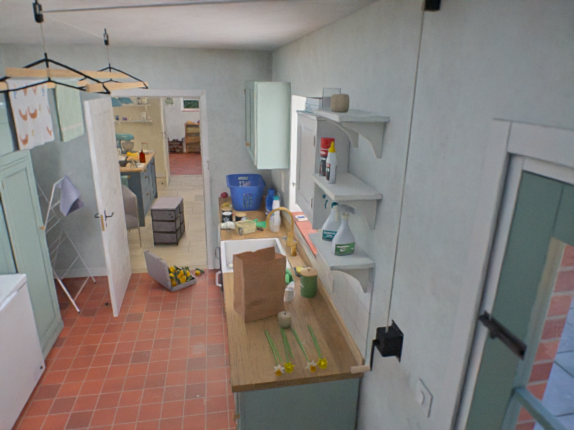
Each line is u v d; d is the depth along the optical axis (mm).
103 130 3594
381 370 1634
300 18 1986
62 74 1558
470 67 995
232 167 4444
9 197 2746
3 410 2394
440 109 1136
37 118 1901
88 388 2883
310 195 2014
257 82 3186
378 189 1593
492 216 917
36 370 2857
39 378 2962
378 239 1614
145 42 3449
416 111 1270
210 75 4093
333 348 1974
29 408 2687
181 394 2856
